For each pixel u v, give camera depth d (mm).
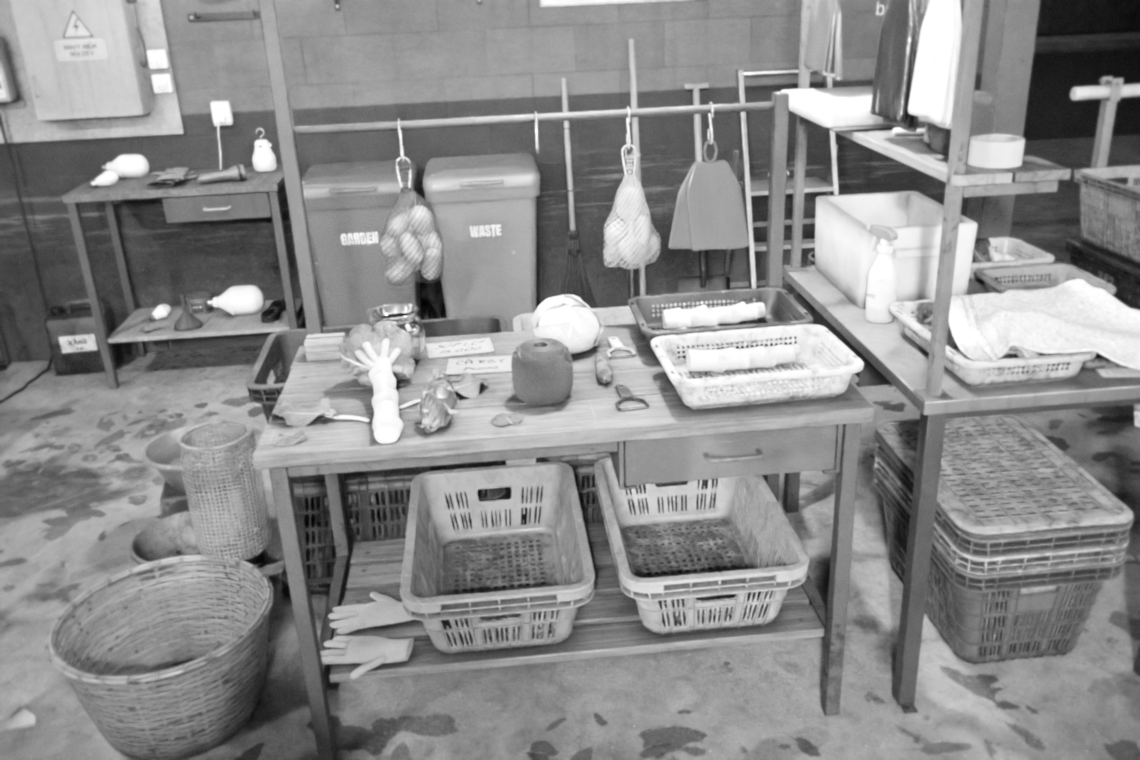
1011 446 2726
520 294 4390
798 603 2413
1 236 4616
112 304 4783
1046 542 2345
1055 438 3680
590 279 4967
